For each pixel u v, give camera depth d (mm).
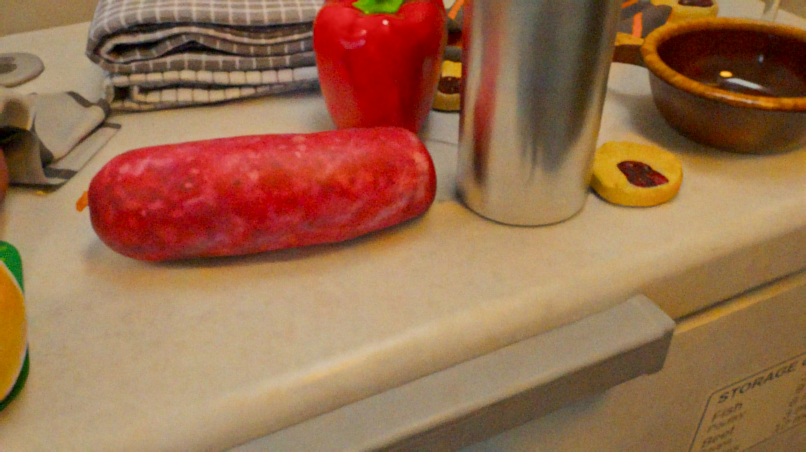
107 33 455
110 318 340
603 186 401
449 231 387
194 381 309
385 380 325
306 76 494
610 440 461
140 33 462
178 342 327
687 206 401
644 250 373
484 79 347
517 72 334
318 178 342
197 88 492
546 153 358
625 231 384
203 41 472
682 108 429
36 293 355
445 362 335
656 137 459
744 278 408
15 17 686
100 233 346
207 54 481
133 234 339
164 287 356
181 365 316
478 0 330
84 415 296
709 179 421
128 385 308
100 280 361
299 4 483
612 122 474
